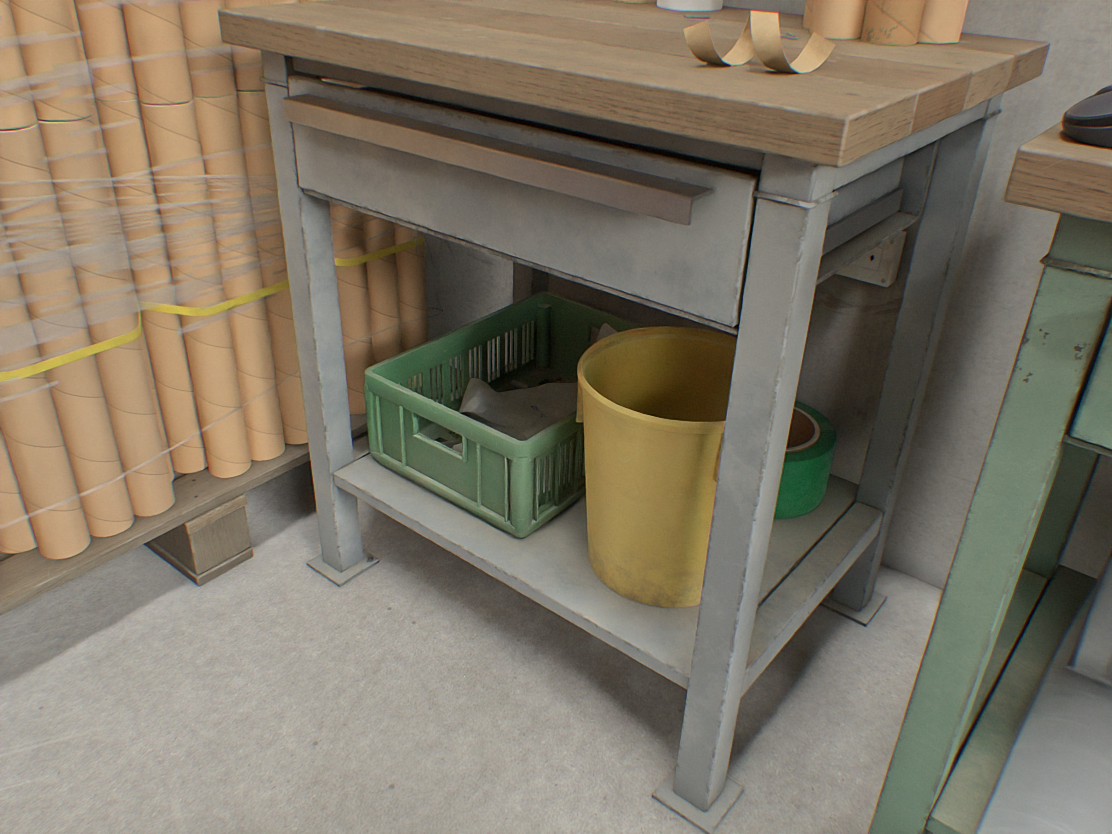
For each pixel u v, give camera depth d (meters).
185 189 1.176
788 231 0.720
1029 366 0.642
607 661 1.268
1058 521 1.121
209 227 1.221
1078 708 0.970
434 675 1.236
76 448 1.188
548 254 0.887
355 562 1.420
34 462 1.142
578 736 1.155
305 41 0.955
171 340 1.294
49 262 1.071
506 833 1.034
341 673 1.235
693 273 0.789
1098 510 1.225
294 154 1.088
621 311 1.620
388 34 0.901
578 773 1.107
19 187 1.021
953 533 1.372
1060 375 0.631
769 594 1.122
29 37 0.987
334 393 1.266
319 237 1.156
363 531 1.505
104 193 1.098
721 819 1.053
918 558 1.425
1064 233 0.597
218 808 1.051
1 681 1.205
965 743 0.961
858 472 1.436
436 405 1.190
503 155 0.831
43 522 1.186
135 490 1.280
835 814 1.068
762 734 1.166
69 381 1.141
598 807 1.067
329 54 0.939
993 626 0.735
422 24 0.971
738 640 0.933
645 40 0.916
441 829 1.036
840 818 1.063
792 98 0.679
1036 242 1.151
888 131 0.697
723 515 0.871
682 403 1.175
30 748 1.115
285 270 1.338
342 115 0.951
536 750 1.134
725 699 0.967
